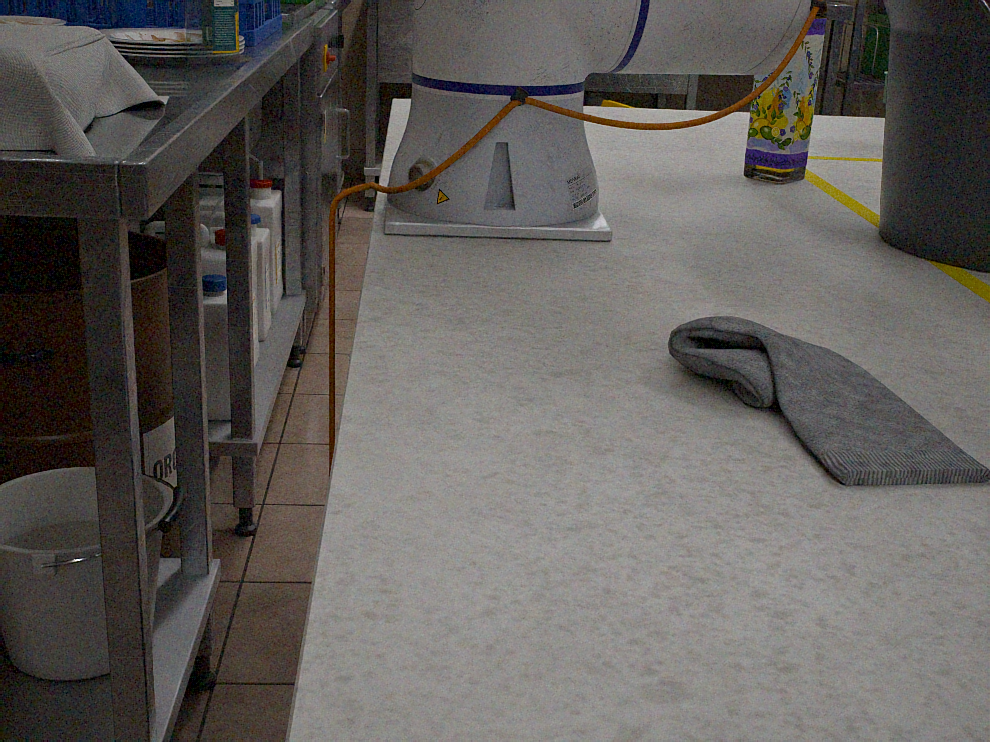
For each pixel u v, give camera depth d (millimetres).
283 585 2158
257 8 2412
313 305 3238
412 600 489
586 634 471
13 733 1422
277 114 3061
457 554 527
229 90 1674
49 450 1789
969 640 480
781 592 509
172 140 1288
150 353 1849
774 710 430
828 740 416
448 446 636
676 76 4879
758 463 634
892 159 1094
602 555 532
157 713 1470
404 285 917
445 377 734
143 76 1862
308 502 2470
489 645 461
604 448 643
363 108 5512
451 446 636
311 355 3307
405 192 1095
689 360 734
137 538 1309
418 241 1047
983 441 677
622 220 1162
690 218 1184
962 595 514
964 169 1018
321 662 445
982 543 560
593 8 1046
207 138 1498
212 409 2322
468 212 1064
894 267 1039
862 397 710
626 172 1400
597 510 574
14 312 1708
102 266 1203
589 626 477
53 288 2091
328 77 3286
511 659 453
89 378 1242
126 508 1294
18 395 1751
